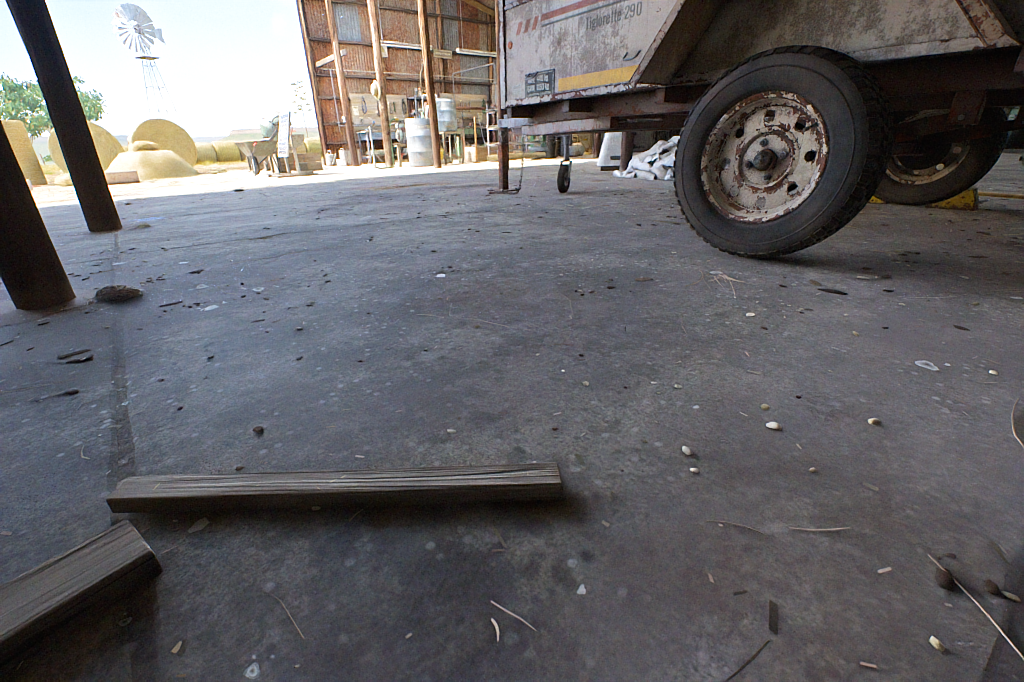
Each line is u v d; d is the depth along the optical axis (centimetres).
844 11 116.3
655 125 286.8
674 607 36.8
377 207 295.1
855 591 37.4
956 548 40.7
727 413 62.5
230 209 319.3
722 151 139.7
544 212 247.3
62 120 222.0
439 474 49.7
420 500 48.1
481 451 56.7
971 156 207.6
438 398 68.9
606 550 42.3
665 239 171.2
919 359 75.1
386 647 34.7
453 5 1248.7
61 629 35.6
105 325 104.5
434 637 35.2
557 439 58.4
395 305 110.1
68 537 45.6
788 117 122.9
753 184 135.3
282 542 44.4
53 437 62.4
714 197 142.3
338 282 131.0
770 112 249.2
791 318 93.9
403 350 85.6
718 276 123.8
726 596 37.5
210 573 41.3
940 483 48.4
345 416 65.1
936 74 117.1
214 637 35.7
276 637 35.6
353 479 49.3
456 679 32.3
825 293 107.9
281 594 39.1
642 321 95.0
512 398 68.2
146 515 48.3
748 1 133.1
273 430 62.4
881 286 111.6
